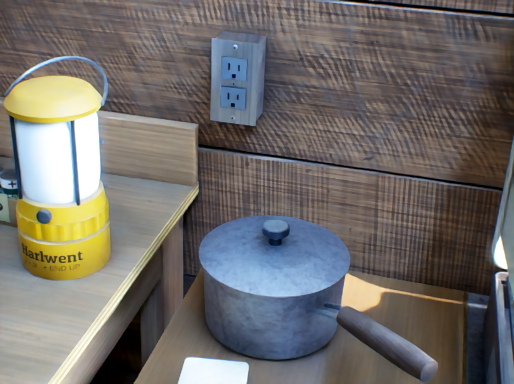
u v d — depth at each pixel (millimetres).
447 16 884
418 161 974
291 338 802
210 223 1102
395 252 1043
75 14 1009
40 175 782
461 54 899
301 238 851
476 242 1004
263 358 816
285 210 1059
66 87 776
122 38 1007
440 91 926
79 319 774
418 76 925
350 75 947
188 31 978
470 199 979
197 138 1033
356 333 725
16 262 865
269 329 794
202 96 1014
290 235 855
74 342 741
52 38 1035
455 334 873
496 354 727
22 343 737
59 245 813
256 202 1066
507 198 818
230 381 760
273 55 962
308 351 822
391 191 1004
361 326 721
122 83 1037
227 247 833
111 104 1057
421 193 994
